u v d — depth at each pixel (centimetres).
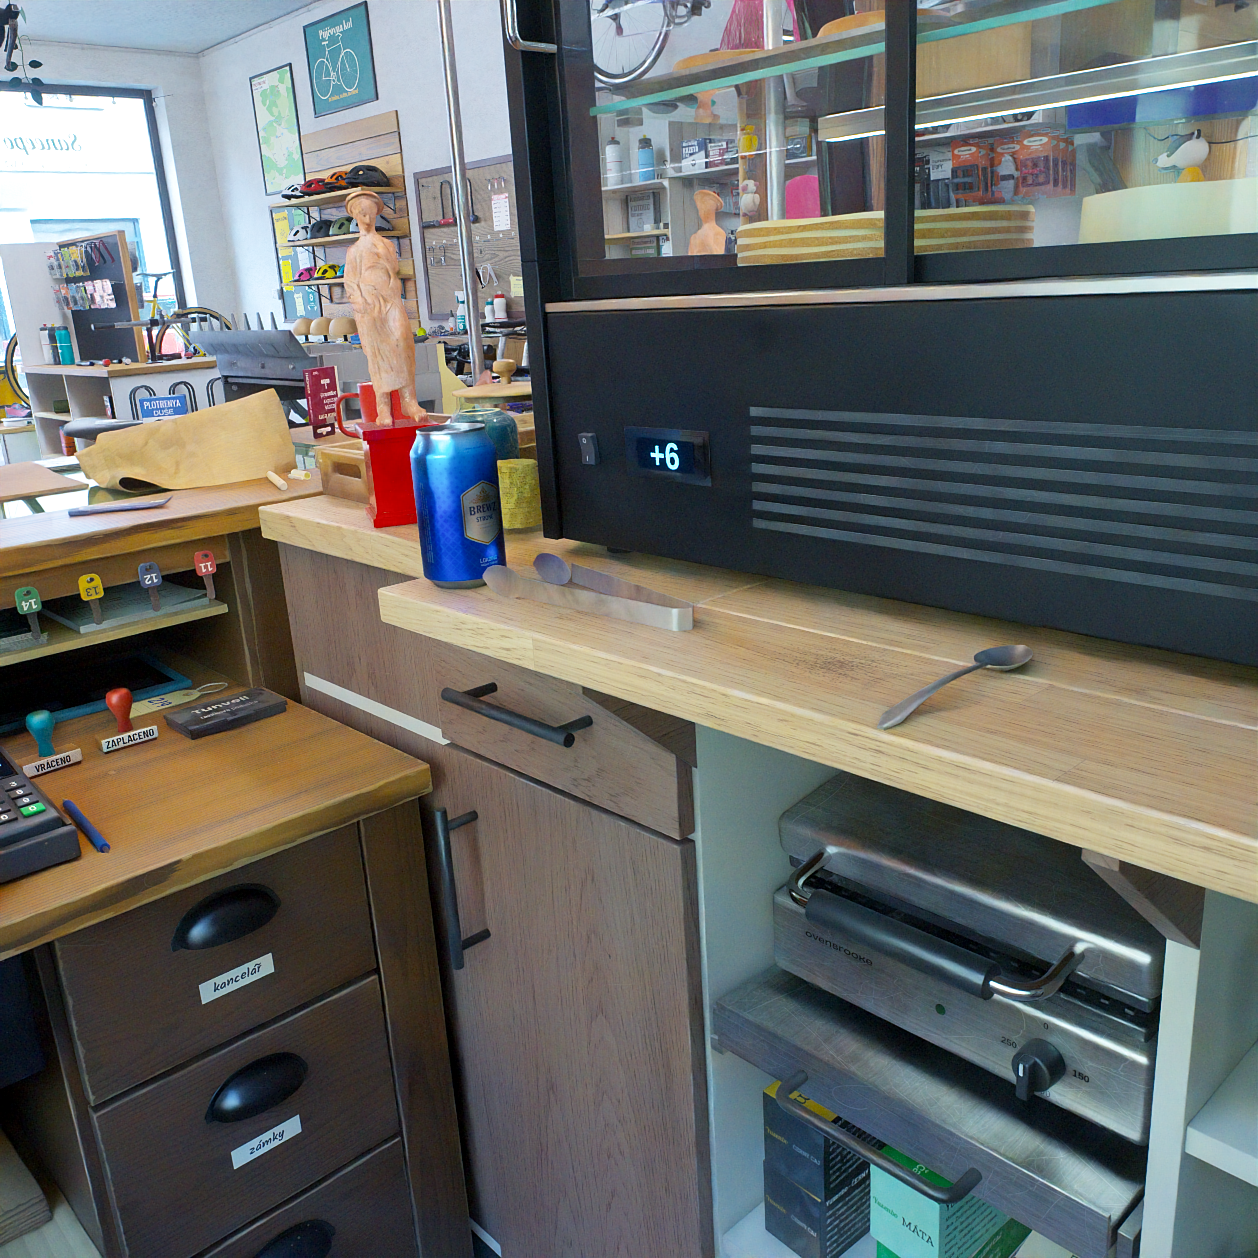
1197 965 61.6
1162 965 70.2
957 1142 76.1
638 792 90.4
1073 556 64.6
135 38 815.4
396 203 731.0
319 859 109.9
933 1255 85.3
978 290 64.9
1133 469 60.9
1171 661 64.7
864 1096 81.6
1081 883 77.0
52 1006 97.1
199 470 146.9
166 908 100.2
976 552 68.9
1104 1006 74.6
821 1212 94.5
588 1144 109.0
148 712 131.8
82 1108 100.4
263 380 311.6
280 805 105.7
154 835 101.2
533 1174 118.7
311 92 772.1
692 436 83.7
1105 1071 73.6
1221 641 59.7
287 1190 114.0
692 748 86.7
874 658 68.2
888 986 85.7
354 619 122.6
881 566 74.4
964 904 79.2
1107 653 66.6
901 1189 86.4
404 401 115.4
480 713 96.5
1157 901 55.6
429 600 86.9
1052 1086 76.9
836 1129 79.7
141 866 95.8
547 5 86.6
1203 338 56.8
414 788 112.1
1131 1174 73.3
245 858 101.0
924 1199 84.7
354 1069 117.0
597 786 94.2
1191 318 57.0
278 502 133.6
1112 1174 73.4
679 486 86.3
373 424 116.9
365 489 127.4
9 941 88.6
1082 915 74.0
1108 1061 73.3
